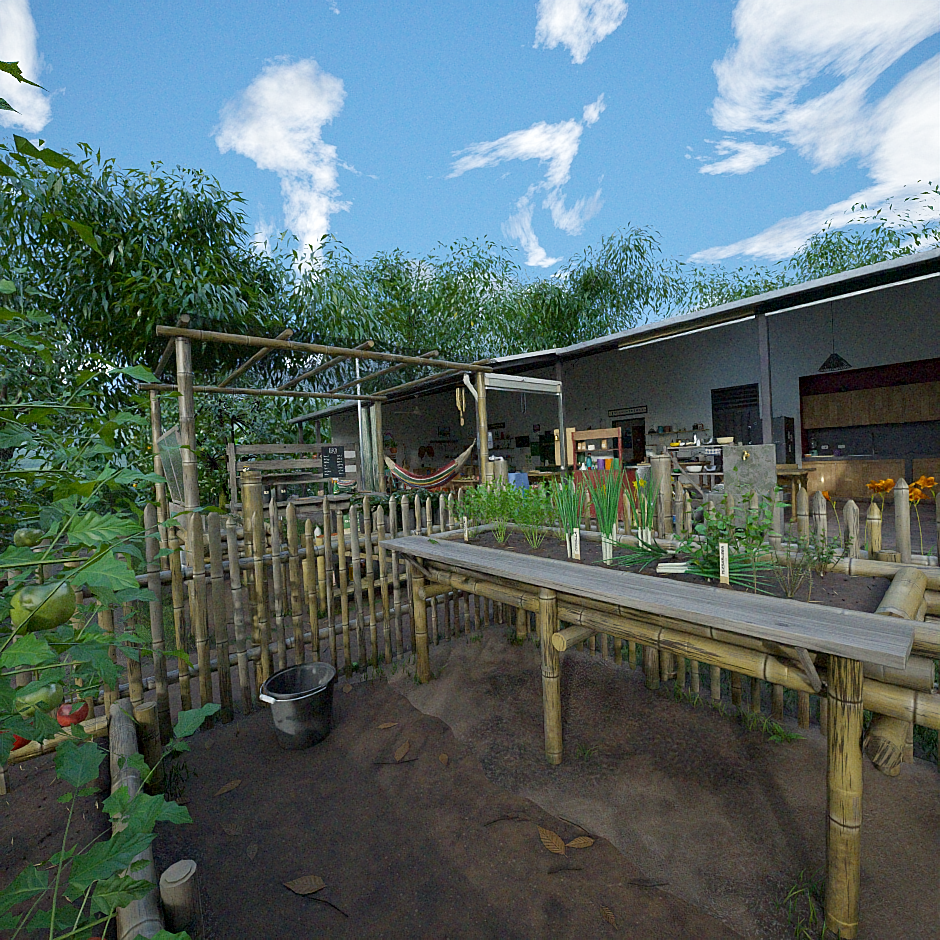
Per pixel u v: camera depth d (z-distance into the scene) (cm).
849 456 843.1
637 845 130.5
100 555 45.7
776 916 106.3
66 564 165.9
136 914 83.5
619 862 125.1
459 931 107.9
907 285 766.5
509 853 130.2
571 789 155.3
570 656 261.1
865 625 95.5
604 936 104.7
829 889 101.3
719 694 200.4
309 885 121.7
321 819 146.3
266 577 222.3
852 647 86.7
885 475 805.1
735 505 413.5
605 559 174.1
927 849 120.1
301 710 182.0
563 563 170.7
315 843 136.6
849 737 97.8
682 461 1045.5
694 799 146.9
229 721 201.3
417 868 126.5
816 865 119.0
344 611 239.0
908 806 135.8
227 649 202.0
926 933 98.2
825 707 168.8
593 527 251.7
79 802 118.6
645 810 143.7
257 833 141.0
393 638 300.8
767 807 141.0
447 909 113.8
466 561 180.7
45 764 134.9
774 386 937.9
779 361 928.0
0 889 92.0
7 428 67.5
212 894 119.9
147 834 45.9
